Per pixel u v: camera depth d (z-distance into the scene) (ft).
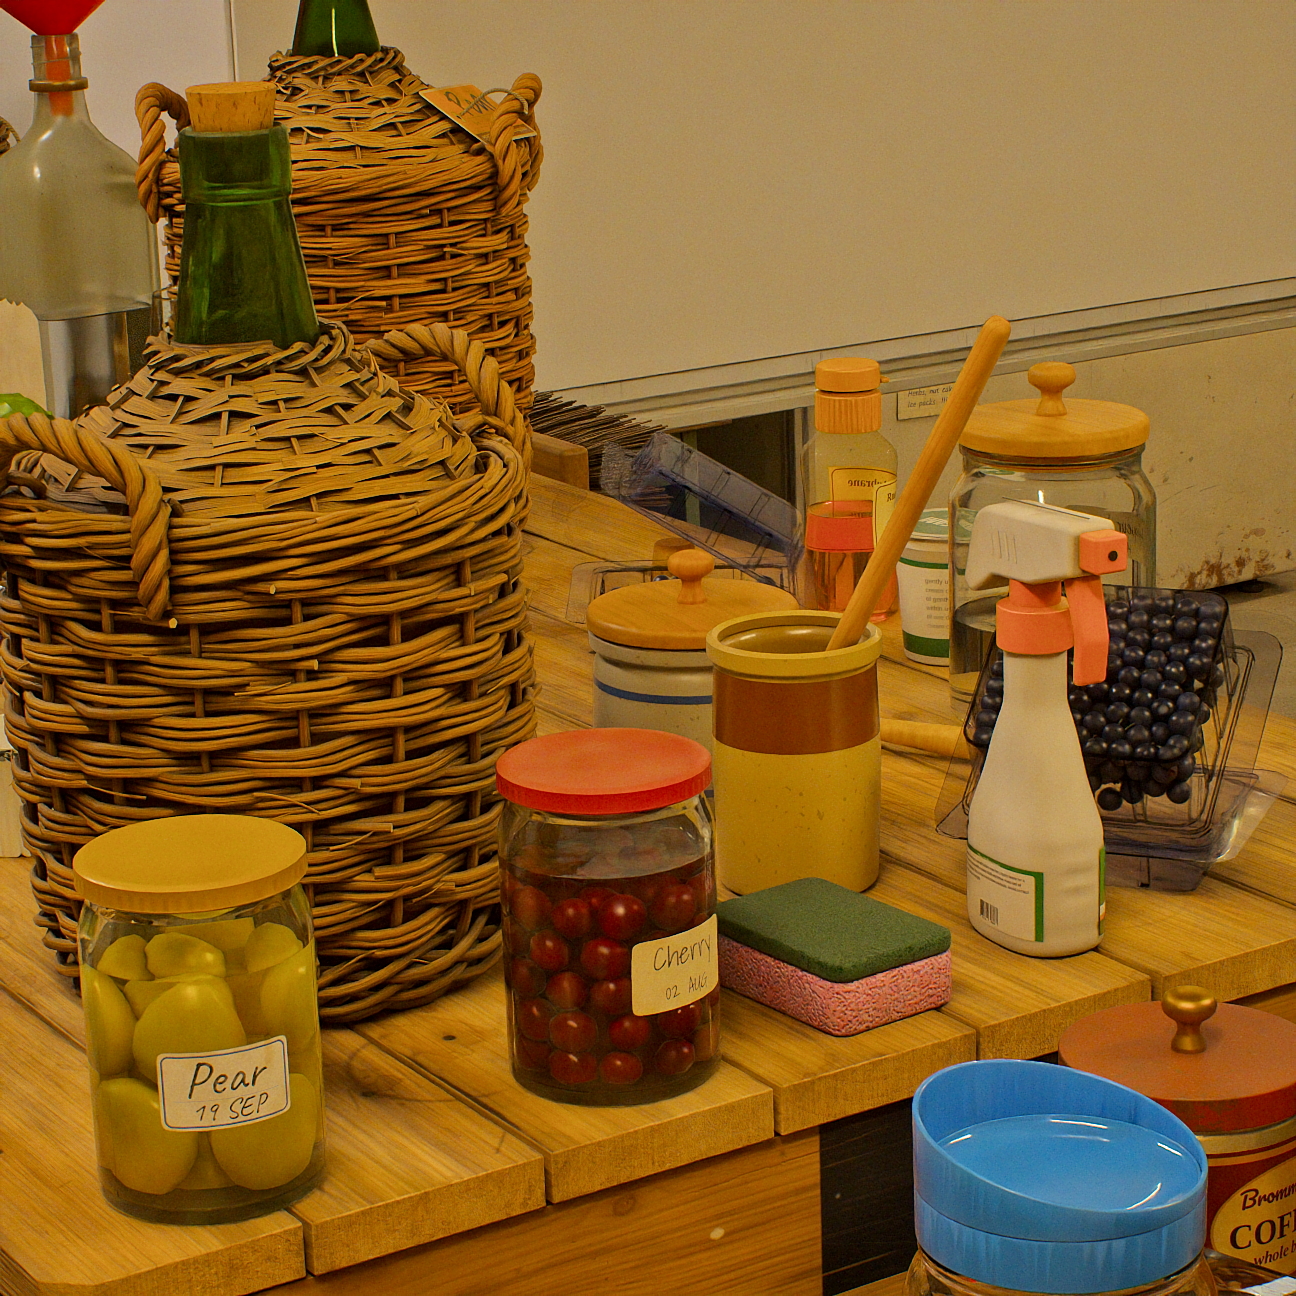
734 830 4.896
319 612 4.257
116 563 4.243
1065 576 4.459
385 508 4.249
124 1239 3.869
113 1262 3.811
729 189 9.630
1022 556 4.545
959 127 10.039
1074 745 4.622
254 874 3.818
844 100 9.786
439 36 9.009
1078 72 10.246
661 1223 4.200
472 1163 4.042
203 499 4.263
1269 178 10.771
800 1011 4.437
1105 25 10.265
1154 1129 3.365
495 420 4.661
